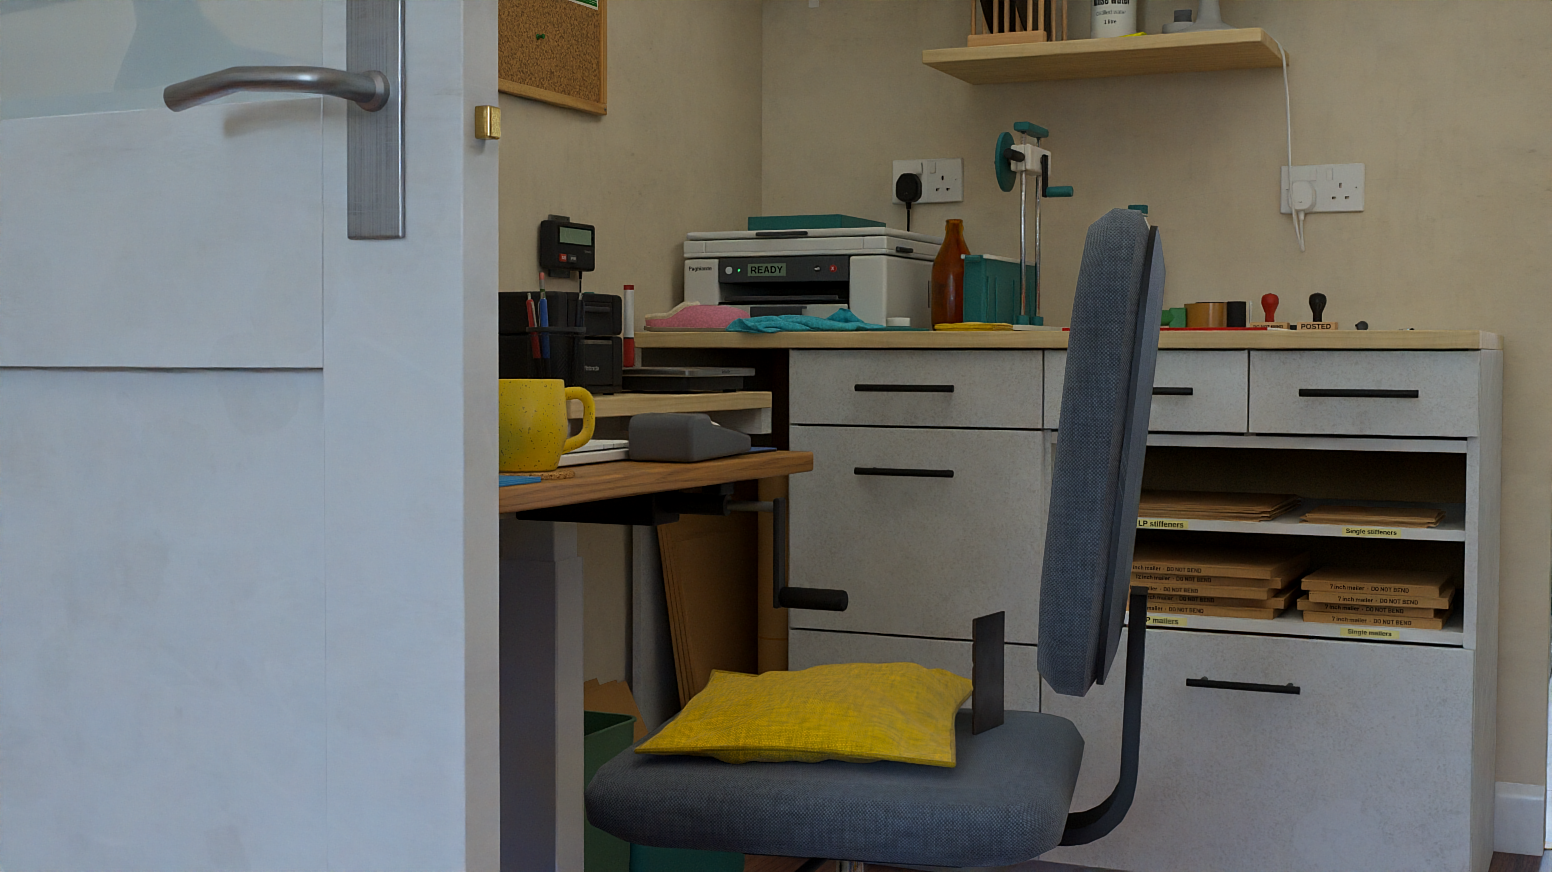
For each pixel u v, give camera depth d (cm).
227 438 121.3
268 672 120.5
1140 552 306.4
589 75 312.7
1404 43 325.7
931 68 362.6
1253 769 281.5
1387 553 326.8
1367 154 328.9
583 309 266.1
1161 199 344.6
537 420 177.4
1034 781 170.3
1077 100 350.6
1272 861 280.7
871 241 325.4
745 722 176.8
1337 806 276.4
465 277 111.8
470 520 112.8
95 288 123.9
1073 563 161.1
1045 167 319.7
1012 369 295.5
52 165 125.2
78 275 124.5
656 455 206.1
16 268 126.9
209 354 120.0
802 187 374.9
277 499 119.7
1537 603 319.4
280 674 120.1
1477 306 322.0
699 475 203.5
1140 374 161.0
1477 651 272.4
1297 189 330.7
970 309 310.5
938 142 362.5
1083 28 349.7
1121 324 159.4
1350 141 330.0
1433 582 279.2
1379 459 326.8
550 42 301.2
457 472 112.2
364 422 114.9
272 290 117.7
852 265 327.0
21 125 126.3
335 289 115.5
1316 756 277.5
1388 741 273.1
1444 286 324.2
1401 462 325.3
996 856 161.7
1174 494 311.6
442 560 112.8
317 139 115.8
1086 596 160.9
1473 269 322.1
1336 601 279.1
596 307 269.5
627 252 328.3
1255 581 285.6
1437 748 270.2
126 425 124.9
